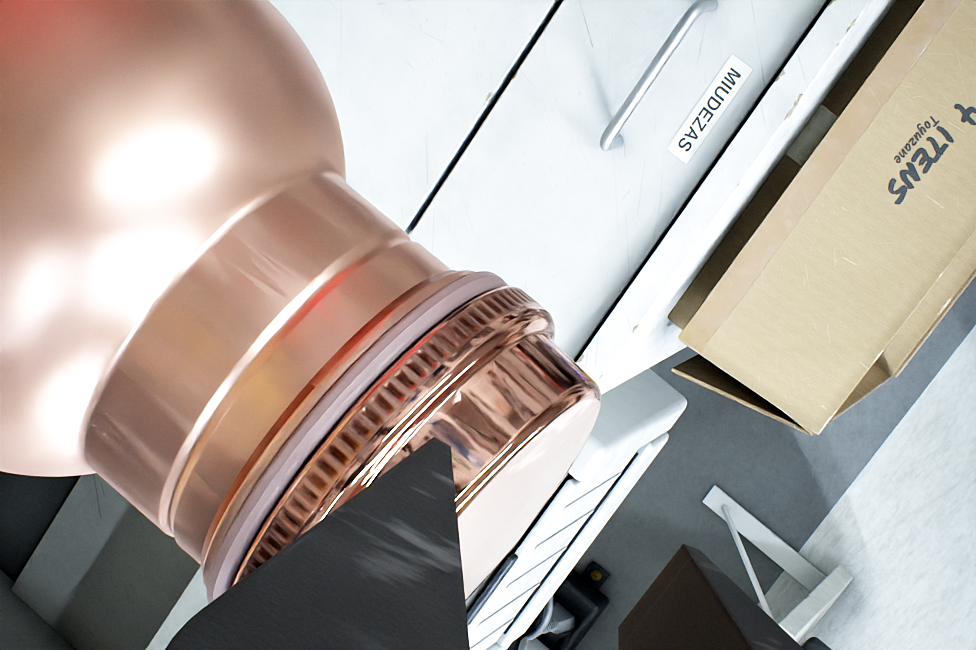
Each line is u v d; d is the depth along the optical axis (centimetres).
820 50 180.0
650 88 187.0
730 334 191.6
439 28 193.1
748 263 189.6
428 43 193.7
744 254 189.5
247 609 13.4
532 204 192.6
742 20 183.2
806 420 192.7
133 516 262.5
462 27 192.3
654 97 187.0
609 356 190.9
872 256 187.8
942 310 215.0
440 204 195.7
